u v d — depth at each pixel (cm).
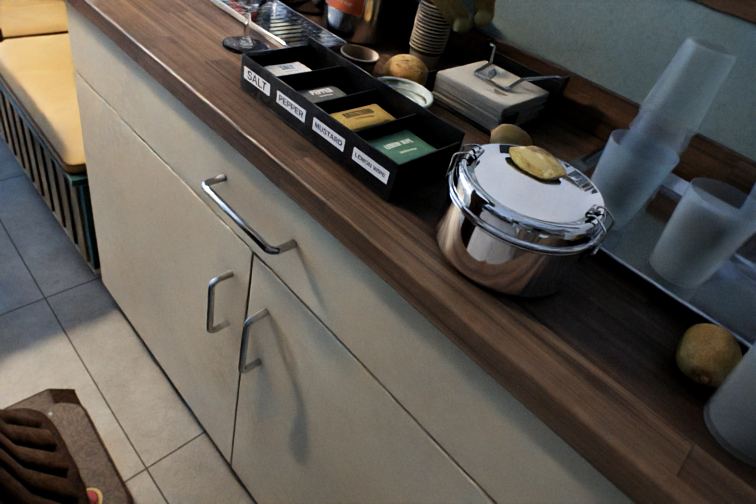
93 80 97.6
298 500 89.0
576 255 45.3
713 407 42.3
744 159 67.8
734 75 67.1
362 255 52.0
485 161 50.0
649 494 36.7
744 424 41.6
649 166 73.4
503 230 43.5
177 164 82.2
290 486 89.6
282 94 63.3
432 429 55.9
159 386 131.5
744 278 58.0
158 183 90.4
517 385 42.5
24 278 148.7
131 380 131.2
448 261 50.1
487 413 49.0
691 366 42.5
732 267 59.3
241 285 79.3
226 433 105.3
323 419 73.2
